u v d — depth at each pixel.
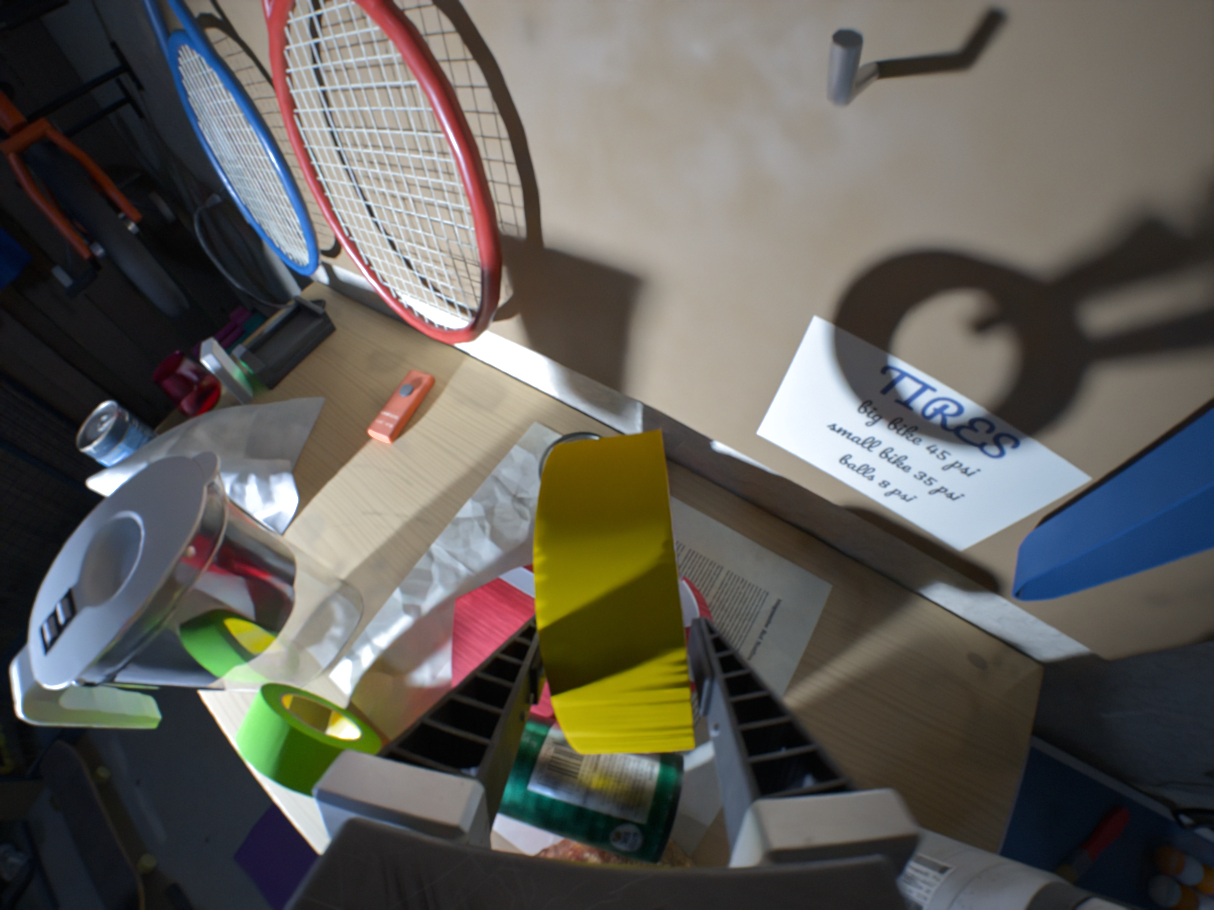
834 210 0.181
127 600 0.177
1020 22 0.083
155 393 1.341
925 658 0.365
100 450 0.440
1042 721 0.423
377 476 0.507
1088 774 0.363
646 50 0.166
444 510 0.481
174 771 0.998
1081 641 0.261
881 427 0.262
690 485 0.481
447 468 0.508
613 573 0.103
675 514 0.464
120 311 1.103
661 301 0.300
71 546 0.195
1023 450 0.200
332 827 0.052
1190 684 0.220
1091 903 0.087
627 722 0.103
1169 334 0.111
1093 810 0.339
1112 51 0.072
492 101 0.233
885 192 0.159
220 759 1.035
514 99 0.225
